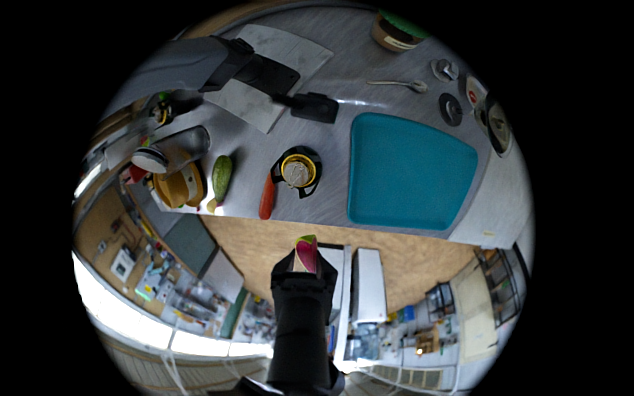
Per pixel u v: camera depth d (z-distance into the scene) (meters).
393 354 3.026
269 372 0.072
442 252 1.443
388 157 0.231
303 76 0.148
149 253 1.226
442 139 0.148
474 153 0.111
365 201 0.320
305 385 0.059
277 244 2.106
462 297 1.320
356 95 0.164
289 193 0.358
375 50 0.076
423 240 1.405
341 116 0.203
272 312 6.039
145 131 0.217
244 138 0.267
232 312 3.820
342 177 0.296
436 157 0.185
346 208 0.352
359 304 1.223
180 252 1.637
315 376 0.065
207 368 1.963
